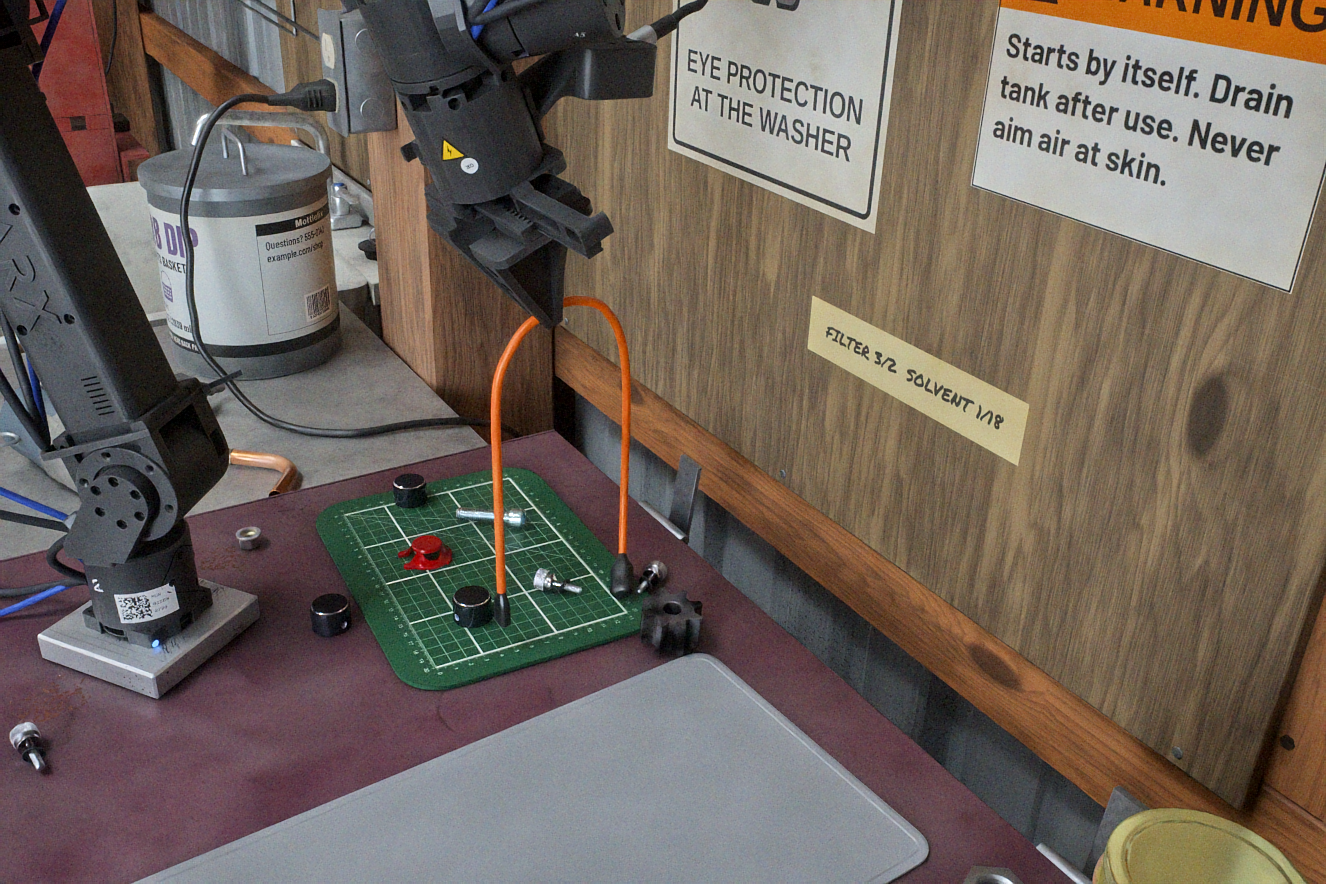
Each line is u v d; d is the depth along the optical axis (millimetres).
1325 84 506
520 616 776
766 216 863
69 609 773
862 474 833
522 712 698
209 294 1136
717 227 920
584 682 724
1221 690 616
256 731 676
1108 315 626
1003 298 686
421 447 1065
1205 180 562
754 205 873
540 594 799
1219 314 571
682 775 653
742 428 951
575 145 1088
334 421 1105
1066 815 808
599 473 958
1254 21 526
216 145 1227
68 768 646
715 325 953
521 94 578
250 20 2172
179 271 1136
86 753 656
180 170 1149
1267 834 628
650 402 1101
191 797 630
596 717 693
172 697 700
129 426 653
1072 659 701
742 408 945
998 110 659
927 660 838
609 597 798
